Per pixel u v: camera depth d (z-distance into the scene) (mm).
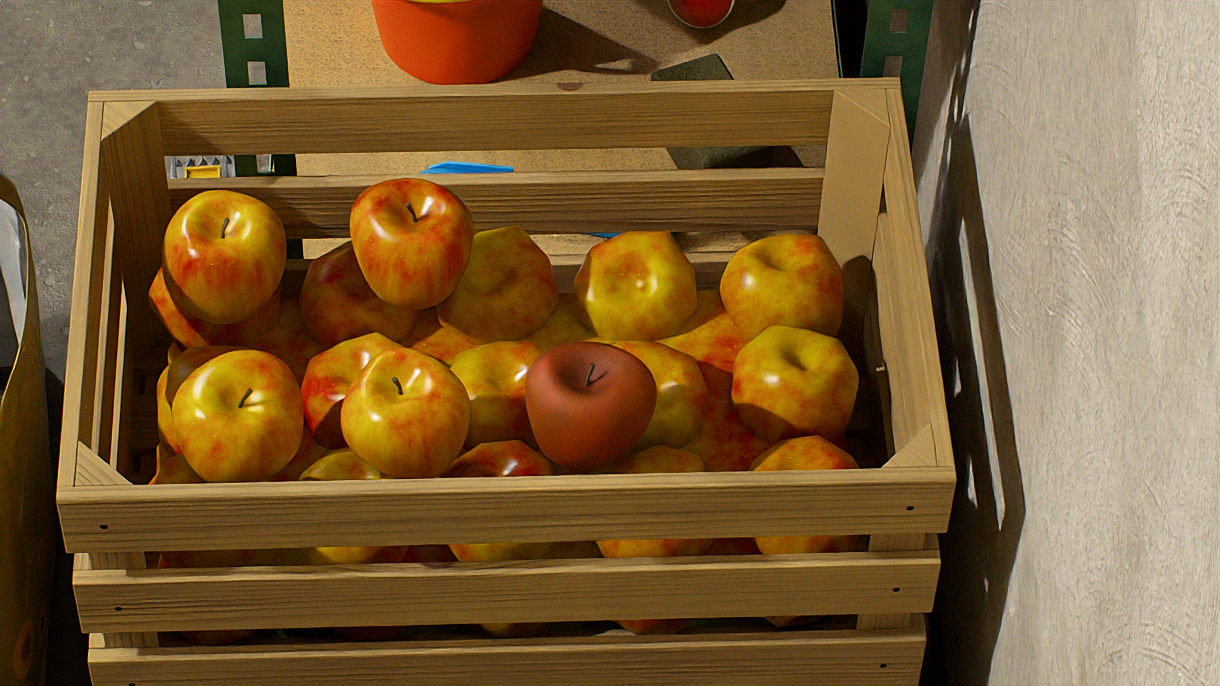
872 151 1780
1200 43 1224
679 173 1829
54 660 2013
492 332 1791
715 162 2060
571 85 1768
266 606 1662
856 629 1723
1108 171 1407
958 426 1861
